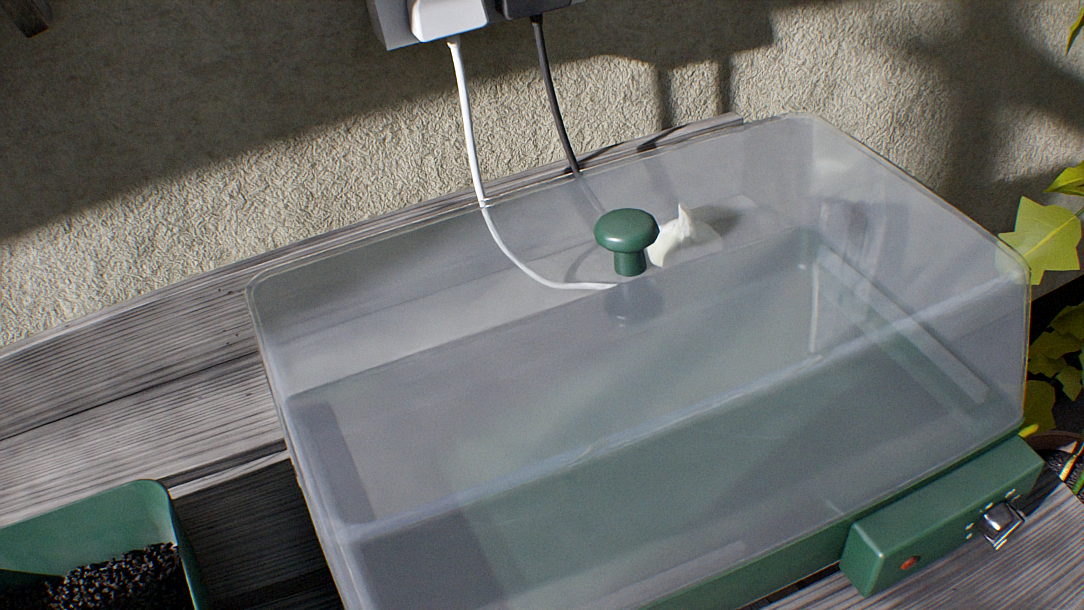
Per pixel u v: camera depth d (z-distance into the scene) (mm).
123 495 535
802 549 453
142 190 625
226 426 662
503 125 713
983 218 1055
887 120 874
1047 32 883
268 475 617
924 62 841
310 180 678
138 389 701
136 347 675
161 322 670
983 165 987
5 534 510
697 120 783
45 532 522
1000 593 462
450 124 694
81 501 524
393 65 642
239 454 641
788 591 1349
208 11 558
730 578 439
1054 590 451
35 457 654
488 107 697
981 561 484
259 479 615
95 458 648
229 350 714
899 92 855
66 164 584
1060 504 503
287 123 639
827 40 777
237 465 648
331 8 594
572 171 730
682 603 438
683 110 770
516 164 742
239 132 628
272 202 677
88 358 662
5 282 619
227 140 628
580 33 683
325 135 658
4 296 626
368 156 685
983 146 964
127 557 556
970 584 473
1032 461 462
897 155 914
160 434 662
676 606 438
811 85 806
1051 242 690
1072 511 495
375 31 603
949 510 448
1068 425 1506
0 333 644
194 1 549
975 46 853
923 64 842
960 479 463
